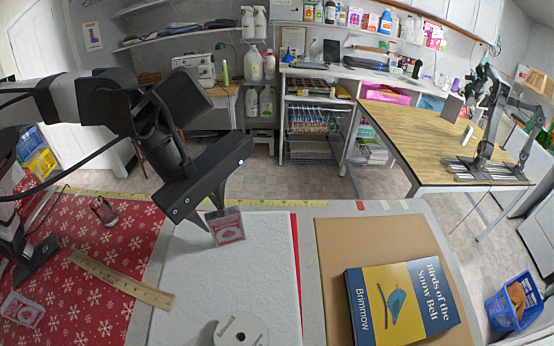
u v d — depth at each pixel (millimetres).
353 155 1999
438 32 1177
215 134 2216
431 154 845
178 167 236
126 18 1240
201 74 1515
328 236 383
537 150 951
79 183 1701
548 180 907
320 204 447
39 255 258
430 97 1752
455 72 1622
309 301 287
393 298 260
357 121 1448
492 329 627
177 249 350
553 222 711
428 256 331
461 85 1713
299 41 1628
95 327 204
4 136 121
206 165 189
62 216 372
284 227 400
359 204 445
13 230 181
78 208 400
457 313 213
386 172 1920
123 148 1743
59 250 297
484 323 691
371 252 352
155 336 223
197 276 313
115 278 282
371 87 1697
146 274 304
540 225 871
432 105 1473
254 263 339
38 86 111
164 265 322
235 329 232
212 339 234
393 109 1268
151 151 221
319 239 379
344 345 228
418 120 1163
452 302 231
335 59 1615
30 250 235
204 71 1480
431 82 1612
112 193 452
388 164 1992
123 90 156
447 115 1216
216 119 2221
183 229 386
